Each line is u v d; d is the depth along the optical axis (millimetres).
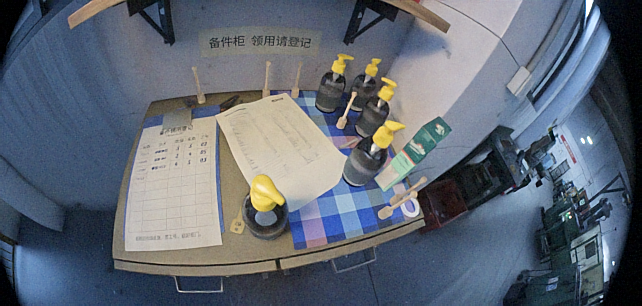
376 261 1175
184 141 342
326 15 341
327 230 311
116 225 207
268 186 163
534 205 2223
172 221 251
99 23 136
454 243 1354
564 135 3598
